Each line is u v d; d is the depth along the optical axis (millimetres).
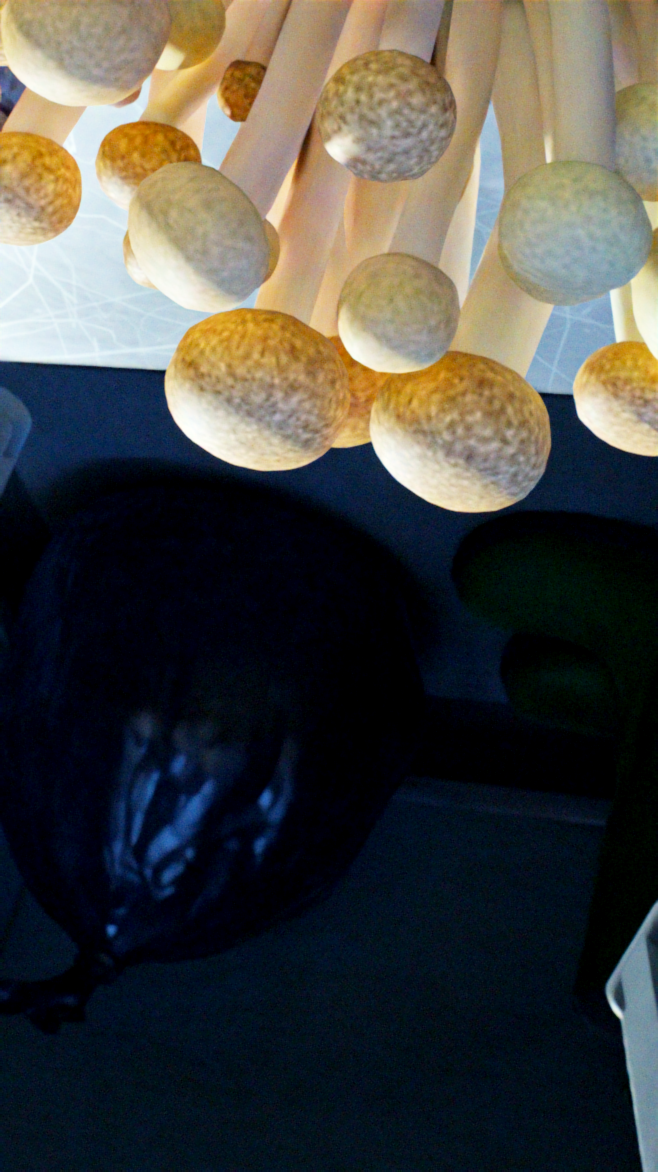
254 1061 2068
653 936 129
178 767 1893
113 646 1935
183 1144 2038
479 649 2141
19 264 404
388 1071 2032
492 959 2070
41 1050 2125
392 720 1971
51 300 408
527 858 2120
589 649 1962
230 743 1891
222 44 279
